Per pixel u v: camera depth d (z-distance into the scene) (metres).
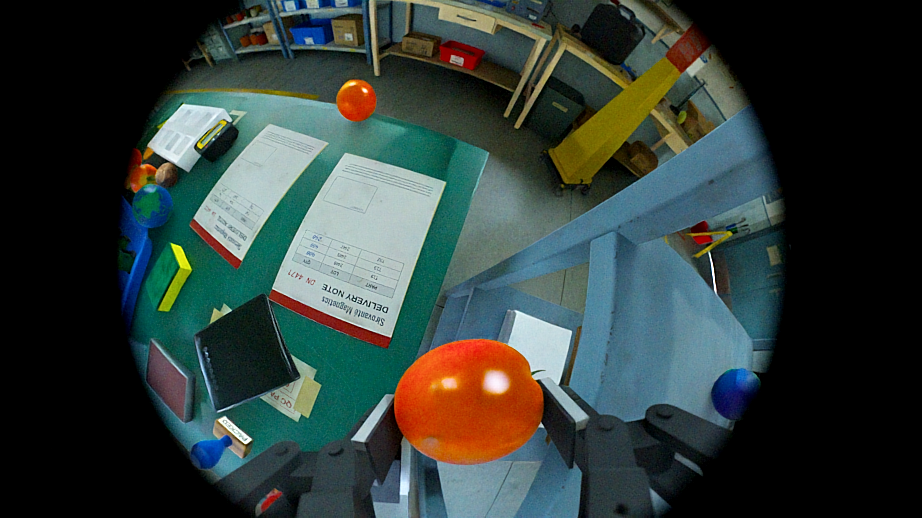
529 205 1.216
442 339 0.782
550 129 1.386
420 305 0.196
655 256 0.127
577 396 0.060
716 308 0.146
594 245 0.139
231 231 0.167
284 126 0.222
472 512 0.615
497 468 0.731
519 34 1.135
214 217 0.164
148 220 0.100
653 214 0.090
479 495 0.661
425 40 1.139
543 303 0.504
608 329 0.099
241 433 0.104
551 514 0.057
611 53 0.666
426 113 1.293
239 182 0.183
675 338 0.109
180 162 0.144
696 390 0.102
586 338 0.113
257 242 0.174
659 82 0.475
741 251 1.375
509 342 0.399
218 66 1.127
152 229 0.126
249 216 0.177
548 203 1.259
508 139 1.371
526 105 1.203
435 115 1.302
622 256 0.115
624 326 0.100
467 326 0.450
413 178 0.233
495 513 0.624
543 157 1.302
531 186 1.270
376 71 1.295
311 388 0.148
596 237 0.139
